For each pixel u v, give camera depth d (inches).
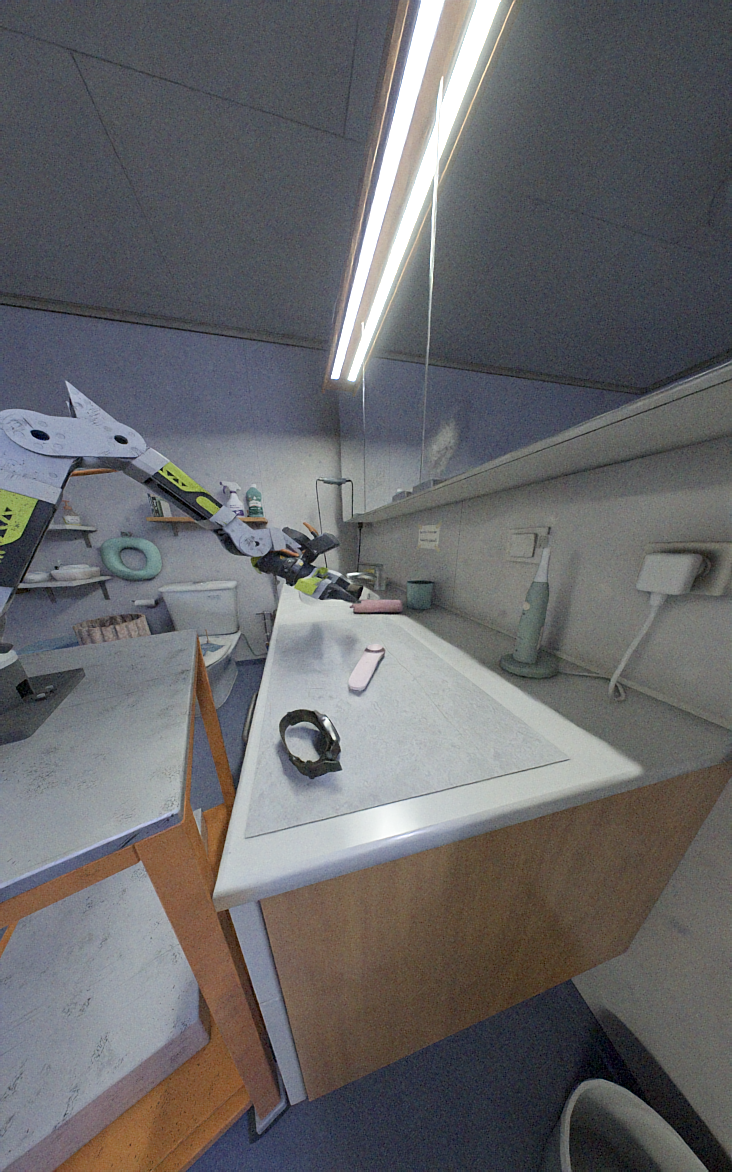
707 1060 12.19
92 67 22.55
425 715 11.43
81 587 57.69
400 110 14.82
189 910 7.96
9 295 42.44
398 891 7.64
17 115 24.99
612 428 8.96
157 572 58.54
